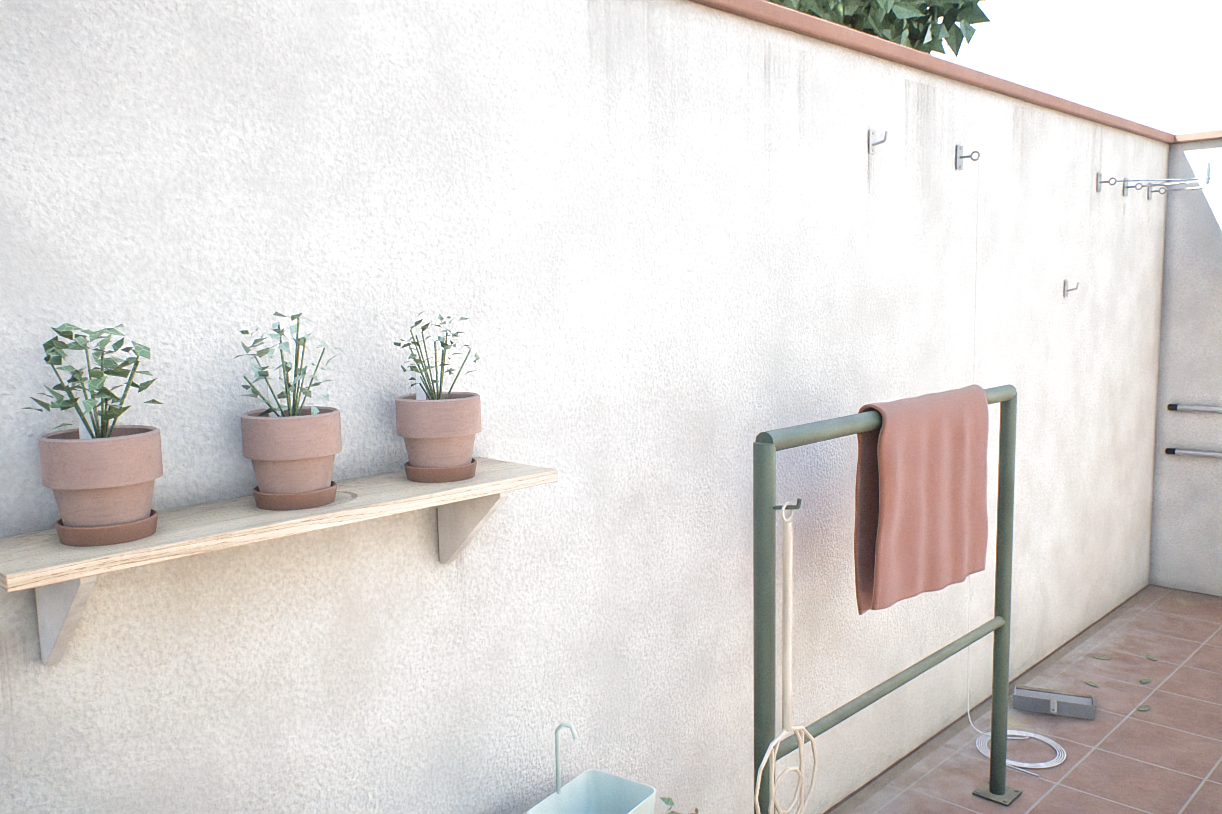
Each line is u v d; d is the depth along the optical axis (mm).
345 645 1612
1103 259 3975
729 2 2151
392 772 1695
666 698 2206
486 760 1844
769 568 1893
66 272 1279
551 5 1829
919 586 2303
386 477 1600
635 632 2117
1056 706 3242
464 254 1727
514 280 1811
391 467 1651
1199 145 4390
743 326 2312
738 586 2370
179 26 1358
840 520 2680
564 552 1950
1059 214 3618
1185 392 4525
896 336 2827
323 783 1601
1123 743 3101
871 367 2740
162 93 1348
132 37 1316
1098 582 4203
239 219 1437
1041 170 3475
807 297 2493
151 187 1347
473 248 1740
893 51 2654
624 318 2025
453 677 1775
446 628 1756
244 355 1457
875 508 2262
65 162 1269
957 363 3114
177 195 1372
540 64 1820
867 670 2843
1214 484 4481
